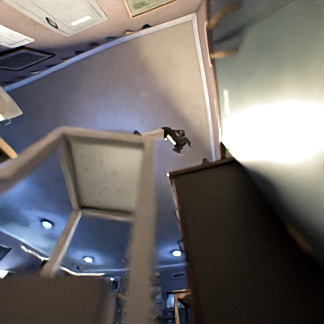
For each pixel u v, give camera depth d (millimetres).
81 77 1886
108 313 237
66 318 169
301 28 179
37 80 1868
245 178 545
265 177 348
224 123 568
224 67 413
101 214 697
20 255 4390
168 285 4986
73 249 4874
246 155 439
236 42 311
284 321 242
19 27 860
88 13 900
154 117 2260
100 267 5891
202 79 1939
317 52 168
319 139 184
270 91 253
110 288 228
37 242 4650
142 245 206
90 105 2120
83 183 626
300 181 230
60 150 494
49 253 5180
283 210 292
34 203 3400
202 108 2184
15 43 994
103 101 2097
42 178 2915
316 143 189
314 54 170
